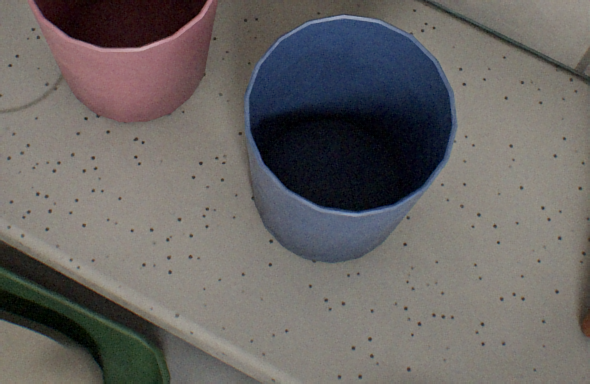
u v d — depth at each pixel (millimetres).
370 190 477
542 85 503
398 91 447
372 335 457
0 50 496
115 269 462
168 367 507
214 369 508
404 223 476
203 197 476
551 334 461
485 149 490
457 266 470
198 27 423
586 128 496
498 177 486
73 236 466
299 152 482
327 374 451
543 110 499
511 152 490
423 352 456
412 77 433
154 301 458
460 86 501
